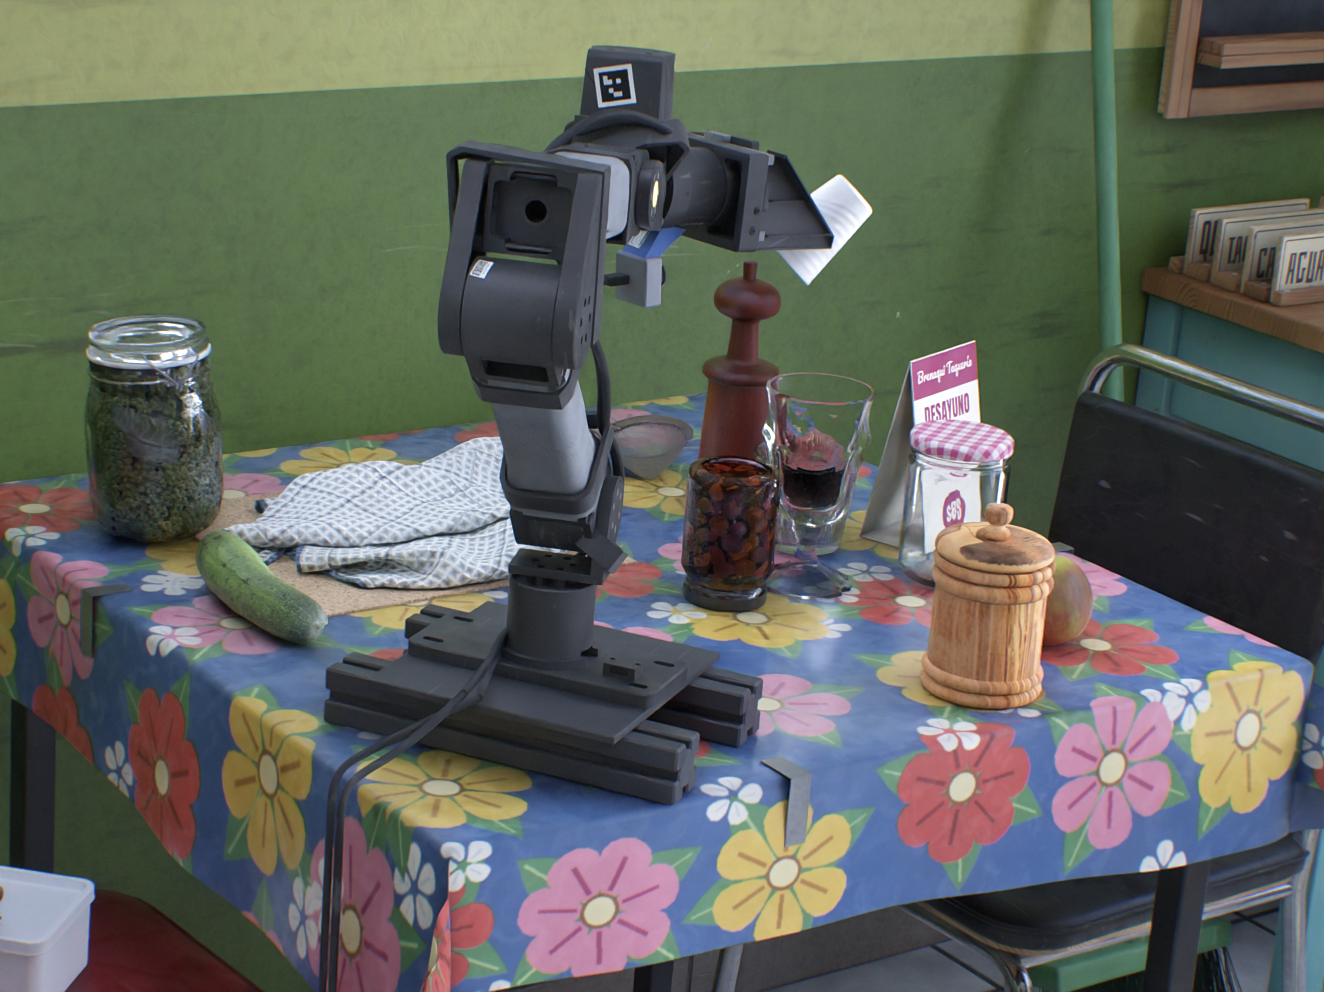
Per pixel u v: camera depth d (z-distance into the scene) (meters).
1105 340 3.230
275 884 2.109
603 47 2.138
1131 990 3.309
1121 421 2.897
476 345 1.835
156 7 2.599
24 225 2.586
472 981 1.947
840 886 2.117
